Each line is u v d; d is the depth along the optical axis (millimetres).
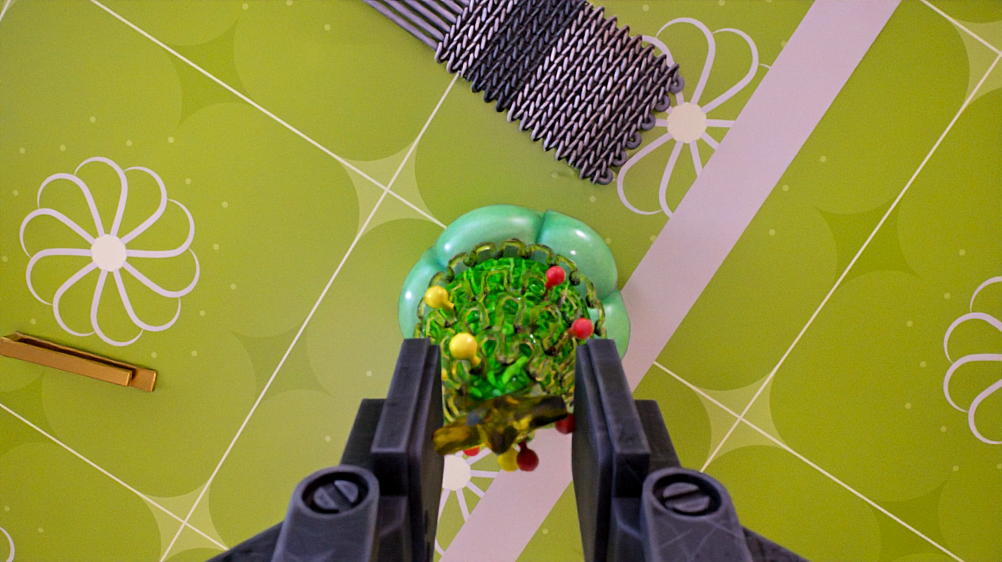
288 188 238
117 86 237
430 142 234
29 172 243
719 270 234
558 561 250
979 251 229
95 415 253
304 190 238
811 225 231
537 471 246
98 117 239
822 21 222
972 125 224
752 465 242
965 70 222
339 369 246
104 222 243
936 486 240
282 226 240
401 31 230
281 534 89
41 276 247
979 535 241
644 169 231
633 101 224
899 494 241
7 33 237
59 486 257
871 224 230
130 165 240
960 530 241
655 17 225
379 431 106
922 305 232
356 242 240
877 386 236
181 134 238
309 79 233
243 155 238
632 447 102
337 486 99
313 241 240
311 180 238
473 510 249
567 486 247
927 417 237
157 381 250
